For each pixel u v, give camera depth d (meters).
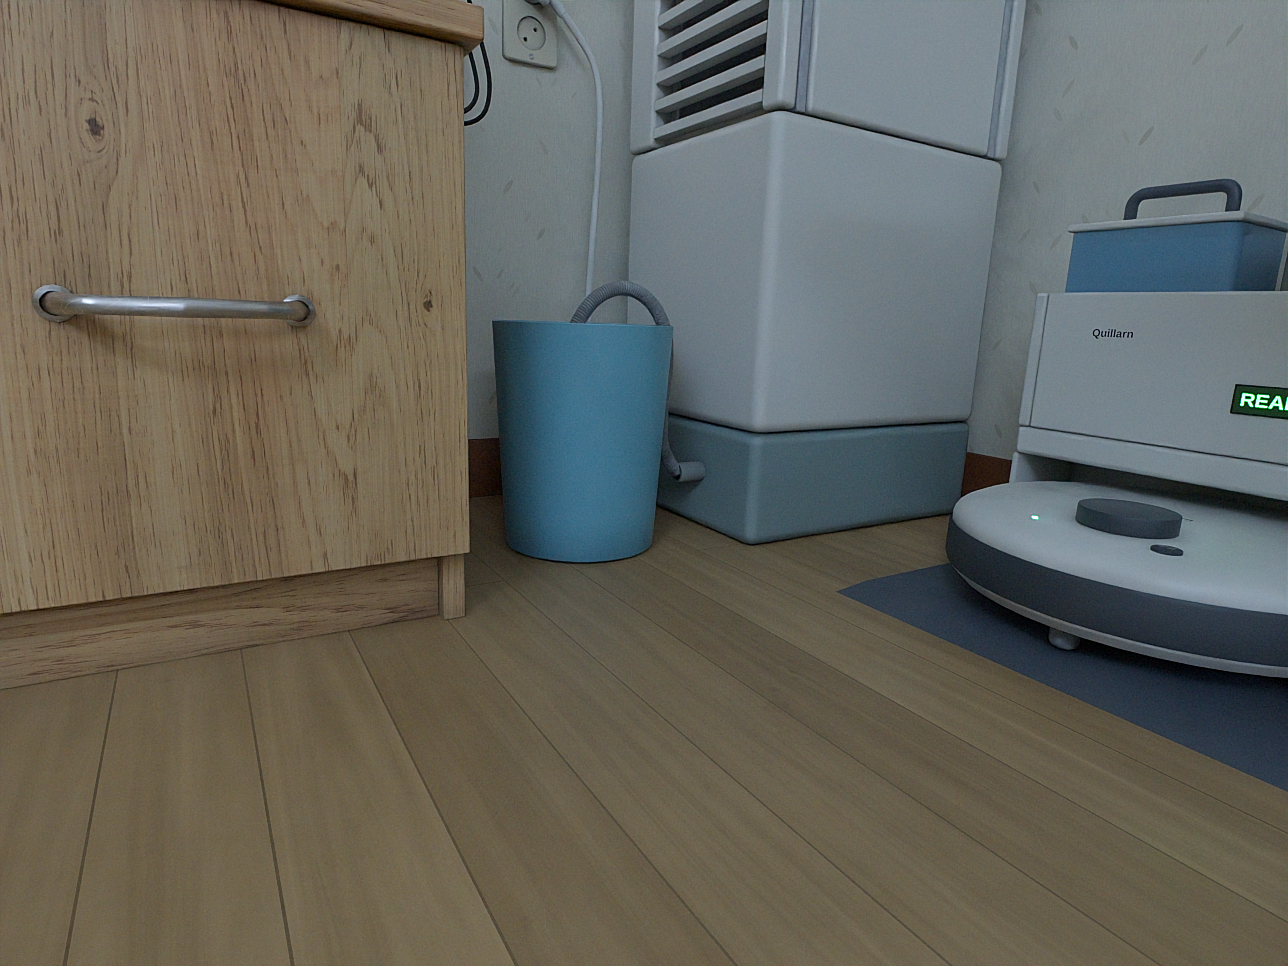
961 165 0.881
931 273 0.891
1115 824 0.380
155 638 0.508
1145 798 0.402
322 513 0.519
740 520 0.835
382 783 0.392
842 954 0.295
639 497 0.763
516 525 0.768
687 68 0.855
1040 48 0.916
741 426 0.824
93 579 0.456
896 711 0.486
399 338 0.522
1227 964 0.295
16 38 0.388
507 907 0.313
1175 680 0.533
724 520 0.861
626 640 0.579
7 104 0.391
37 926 0.292
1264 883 0.341
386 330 0.516
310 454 0.507
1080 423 0.743
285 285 0.478
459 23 0.489
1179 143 0.797
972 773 0.420
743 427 0.822
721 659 0.552
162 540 0.471
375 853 0.341
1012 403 0.987
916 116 0.827
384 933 0.297
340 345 0.502
